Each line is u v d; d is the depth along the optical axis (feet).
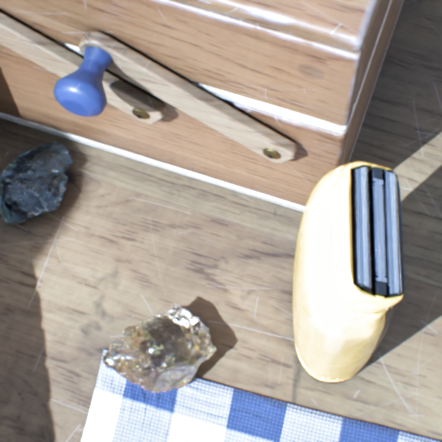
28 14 1.285
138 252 1.541
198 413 1.452
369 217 1.179
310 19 1.112
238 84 1.269
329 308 1.140
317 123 1.292
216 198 1.569
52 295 1.519
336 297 1.126
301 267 1.205
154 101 1.362
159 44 1.245
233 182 1.541
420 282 1.520
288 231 1.550
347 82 1.181
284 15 1.115
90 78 1.235
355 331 1.169
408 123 1.609
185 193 1.573
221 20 1.153
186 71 1.283
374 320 1.150
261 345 1.490
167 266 1.533
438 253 1.535
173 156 1.528
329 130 1.299
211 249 1.541
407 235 1.545
